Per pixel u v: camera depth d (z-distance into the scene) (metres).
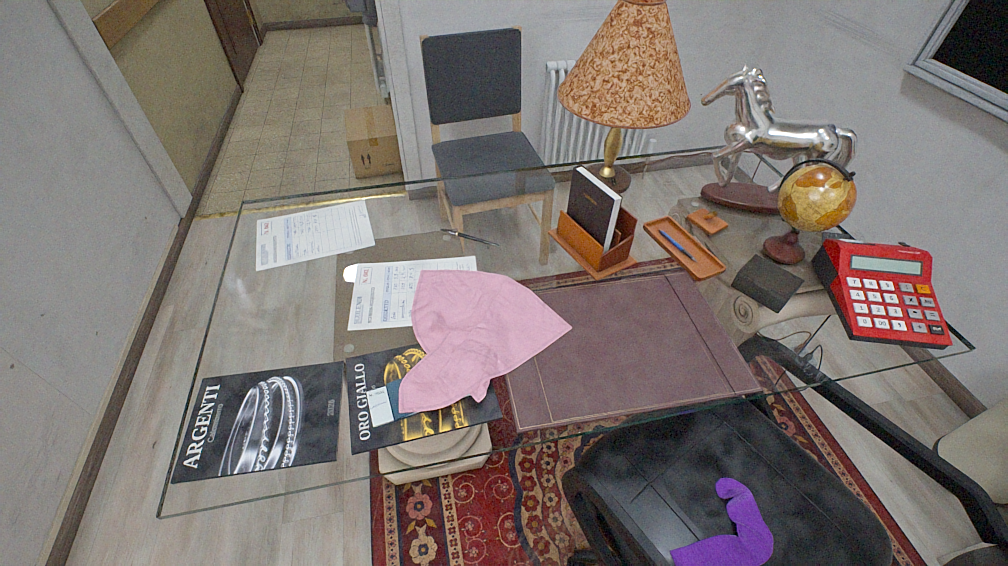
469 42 1.845
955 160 1.608
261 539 1.399
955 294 1.674
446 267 1.137
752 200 1.294
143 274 1.975
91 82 1.810
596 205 1.041
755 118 1.132
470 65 1.900
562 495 1.487
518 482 1.516
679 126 2.613
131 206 1.960
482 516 1.443
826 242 1.093
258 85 3.643
